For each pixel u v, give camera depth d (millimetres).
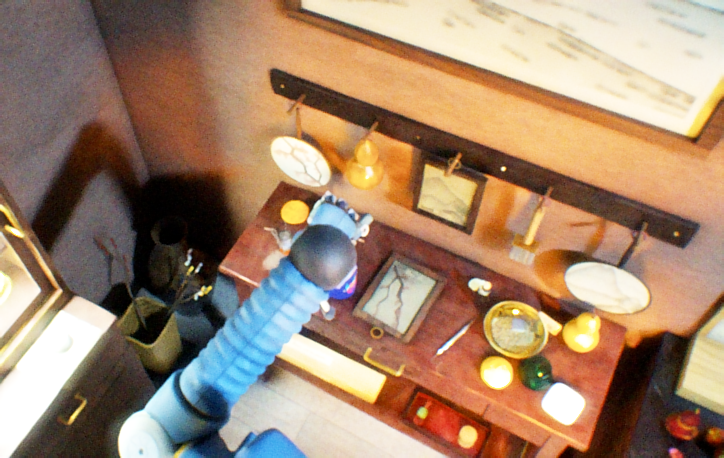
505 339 1772
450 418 2232
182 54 1913
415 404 2266
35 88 1904
